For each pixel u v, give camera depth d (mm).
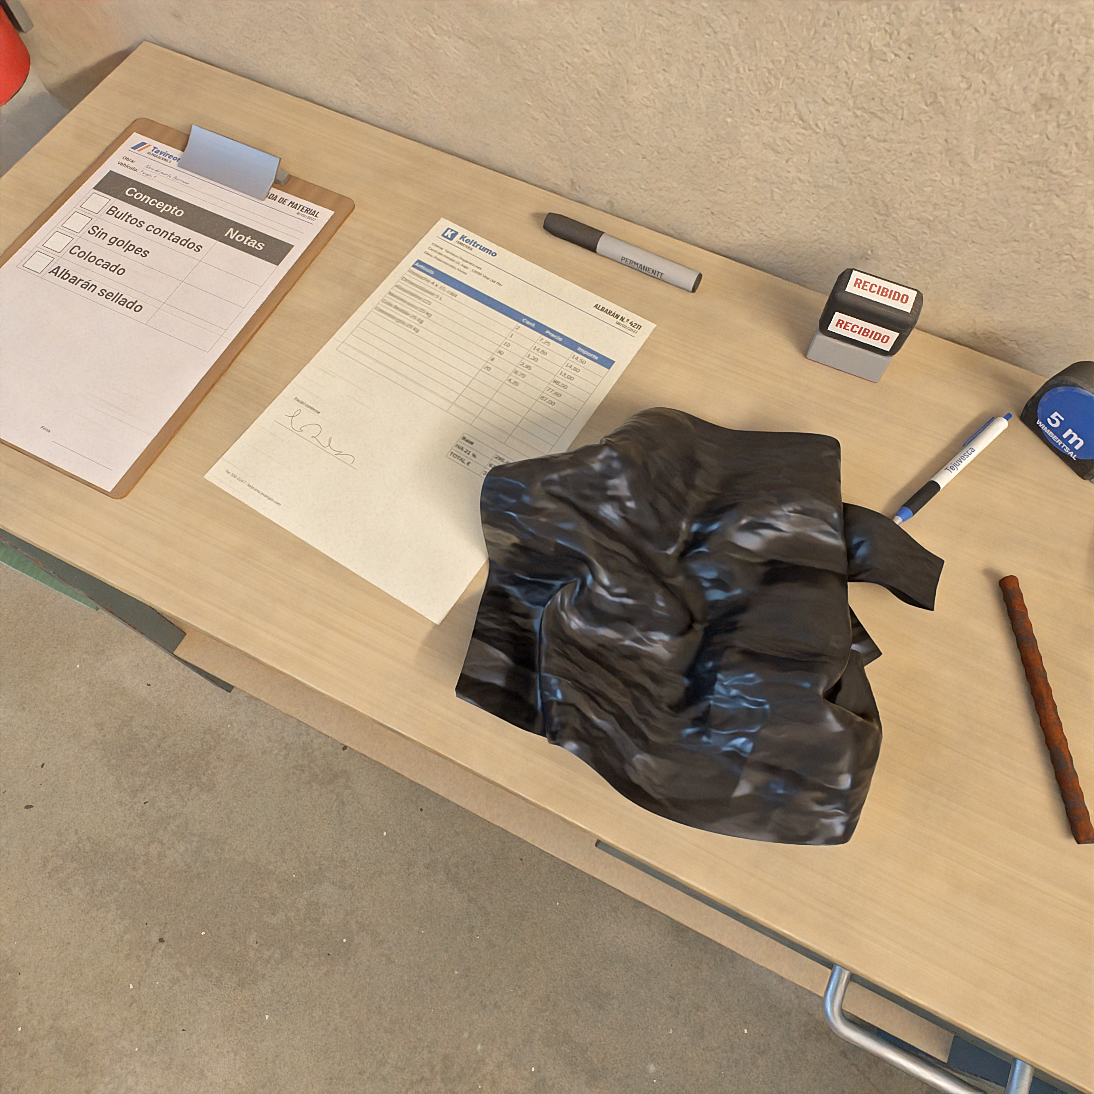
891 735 533
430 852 1327
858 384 642
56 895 1298
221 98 766
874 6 492
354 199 716
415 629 560
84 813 1348
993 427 615
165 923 1283
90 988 1246
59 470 603
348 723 1171
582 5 576
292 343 654
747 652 515
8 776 1371
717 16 540
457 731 532
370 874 1313
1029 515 597
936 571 574
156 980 1251
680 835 507
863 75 529
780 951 1057
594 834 510
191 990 1246
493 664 531
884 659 553
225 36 762
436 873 1314
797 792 488
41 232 693
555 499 526
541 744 529
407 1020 1232
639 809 513
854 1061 1214
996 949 483
